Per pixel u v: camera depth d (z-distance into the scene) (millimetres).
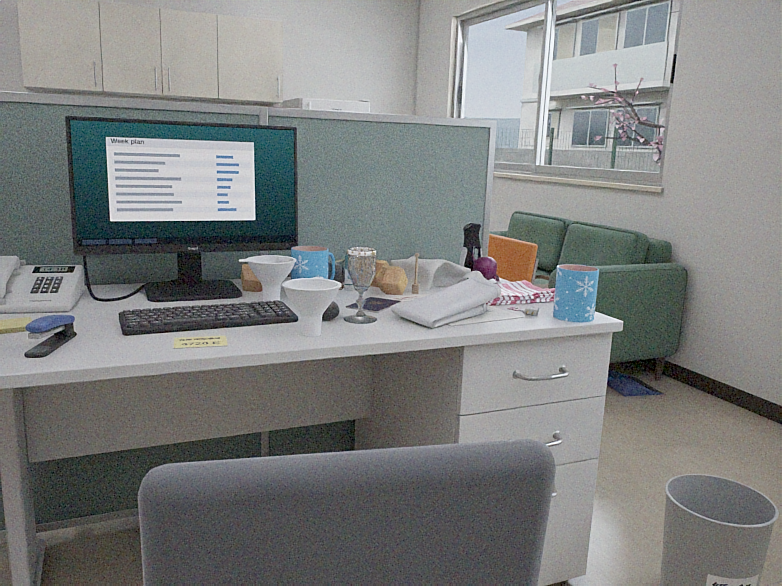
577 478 1649
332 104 5074
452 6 5308
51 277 1552
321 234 1977
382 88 5867
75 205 1534
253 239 1707
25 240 1673
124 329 1308
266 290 1611
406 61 5903
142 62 4779
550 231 3804
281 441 2065
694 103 3202
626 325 3123
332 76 5671
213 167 1643
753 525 1498
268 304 1514
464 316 1514
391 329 1428
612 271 3042
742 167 2979
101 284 1765
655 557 1875
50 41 4531
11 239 1660
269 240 1724
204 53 4929
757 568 1544
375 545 584
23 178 1643
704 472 2395
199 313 1415
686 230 3284
